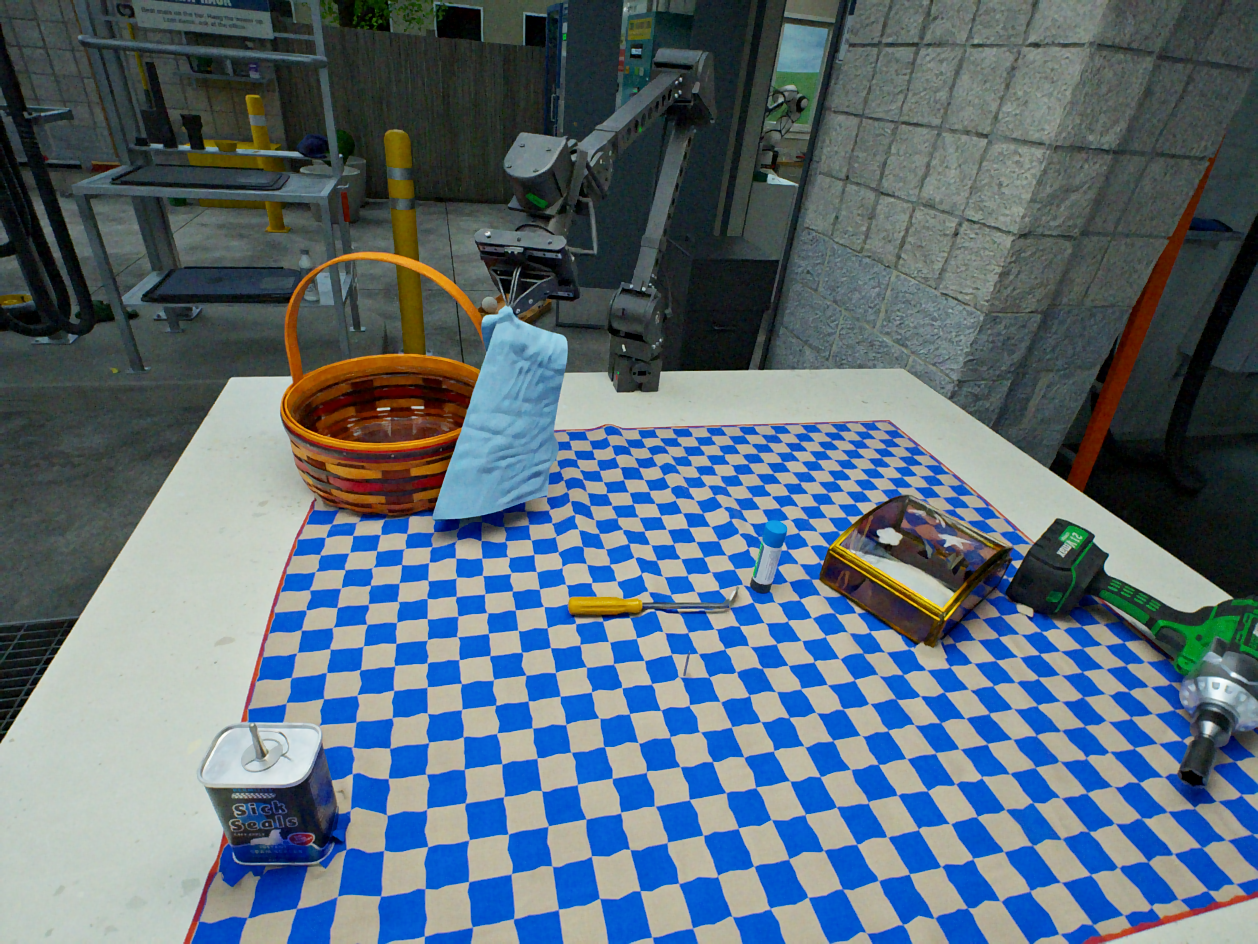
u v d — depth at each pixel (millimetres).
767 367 3280
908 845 537
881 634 745
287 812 447
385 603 720
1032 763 615
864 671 689
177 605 692
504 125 6722
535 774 563
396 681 633
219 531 800
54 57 5556
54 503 2189
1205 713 628
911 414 1268
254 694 607
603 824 531
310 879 477
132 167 2766
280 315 3495
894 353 2042
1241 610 719
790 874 510
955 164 1769
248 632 670
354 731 582
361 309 4017
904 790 580
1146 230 1765
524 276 746
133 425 2649
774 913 485
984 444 1184
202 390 2797
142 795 519
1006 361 1808
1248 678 637
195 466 913
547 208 742
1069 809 577
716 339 2752
